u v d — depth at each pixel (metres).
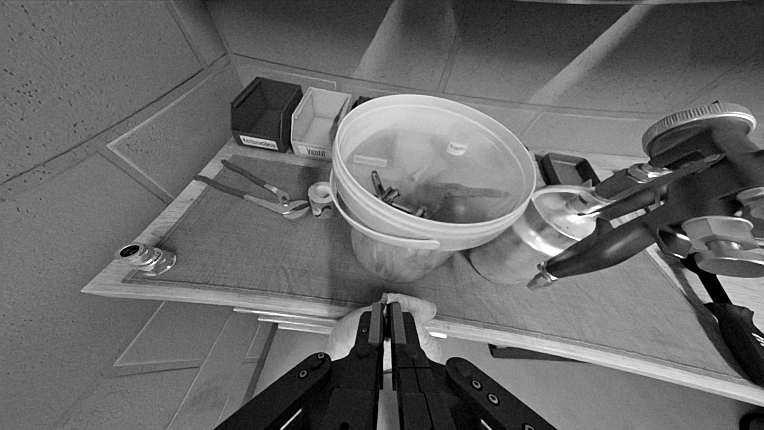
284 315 0.449
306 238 0.357
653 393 1.093
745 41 0.426
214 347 0.600
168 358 0.467
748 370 0.315
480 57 0.445
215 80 0.467
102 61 0.305
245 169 0.432
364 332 0.106
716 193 0.139
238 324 0.693
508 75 0.466
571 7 0.389
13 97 0.253
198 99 0.432
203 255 0.324
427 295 0.323
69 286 0.306
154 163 0.370
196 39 0.421
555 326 0.319
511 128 0.558
